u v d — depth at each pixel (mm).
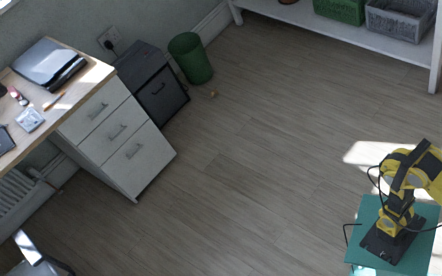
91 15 2380
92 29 2421
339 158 2445
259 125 2671
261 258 2222
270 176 2466
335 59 2840
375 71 2725
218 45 3117
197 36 2783
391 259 1108
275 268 2181
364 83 2691
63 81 1973
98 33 2459
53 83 1948
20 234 1689
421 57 2437
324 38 2958
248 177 2490
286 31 3063
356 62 2793
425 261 1099
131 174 2374
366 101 2617
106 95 2022
